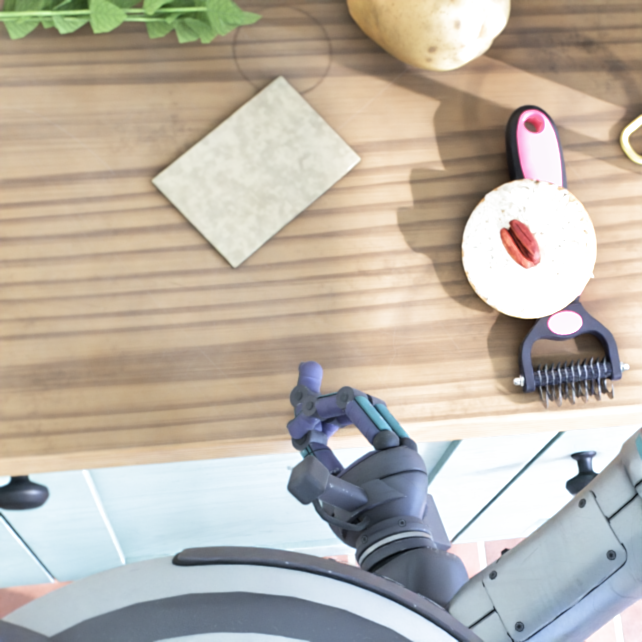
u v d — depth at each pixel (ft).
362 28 2.649
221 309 2.568
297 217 2.628
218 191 2.599
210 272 2.578
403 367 2.610
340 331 2.601
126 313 2.535
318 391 2.444
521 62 2.773
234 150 2.620
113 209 2.567
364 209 2.655
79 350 2.507
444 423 2.606
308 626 1.424
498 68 2.762
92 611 1.431
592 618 2.035
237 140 2.625
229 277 2.582
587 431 3.435
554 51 2.791
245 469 3.508
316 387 2.438
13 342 2.488
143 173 2.590
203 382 2.537
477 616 2.080
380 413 2.362
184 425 2.515
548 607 2.025
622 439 3.585
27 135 2.564
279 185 2.623
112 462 2.554
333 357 2.589
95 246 2.548
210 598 1.432
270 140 2.636
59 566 4.461
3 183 2.540
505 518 4.629
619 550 1.978
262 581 1.478
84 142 2.581
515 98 2.756
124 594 1.450
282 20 2.698
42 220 2.540
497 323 2.660
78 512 3.641
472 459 3.599
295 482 2.110
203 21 2.578
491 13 2.592
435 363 2.623
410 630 1.491
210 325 2.559
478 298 2.663
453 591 2.227
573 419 2.678
